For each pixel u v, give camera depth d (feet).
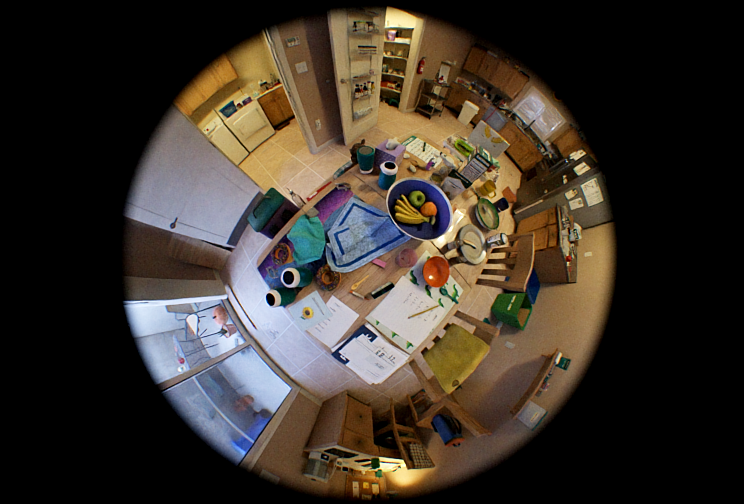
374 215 1.844
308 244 1.667
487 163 1.311
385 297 1.693
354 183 1.940
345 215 1.837
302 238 1.645
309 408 2.646
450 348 1.381
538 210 2.949
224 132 2.573
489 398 1.617
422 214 1.727
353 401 2.938
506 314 3.045
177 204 1.062
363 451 1.016
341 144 5.021
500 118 3.618
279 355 3.614
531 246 1.209
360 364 1.493
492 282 1.673
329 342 1.587
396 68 3.069
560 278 1.655
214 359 1.537
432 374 3.607
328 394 3.399
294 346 3.722
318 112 3.115
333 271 1.643
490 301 4.062
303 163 4.831
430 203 1.630
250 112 2.849
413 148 2.113
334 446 1.013
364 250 1.772
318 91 2.260
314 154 4.913
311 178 4.683
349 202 1.869
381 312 1.662
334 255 1.753
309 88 1.974
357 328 1.631
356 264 1.742
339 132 4.711
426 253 1.789
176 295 1.252
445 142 2.079
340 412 2.339
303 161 4.846
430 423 1.910
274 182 4.674
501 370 2.142
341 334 1.610
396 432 1.736
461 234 1.791
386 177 1.637
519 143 3.880
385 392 3.477
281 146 5.088
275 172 4.769
